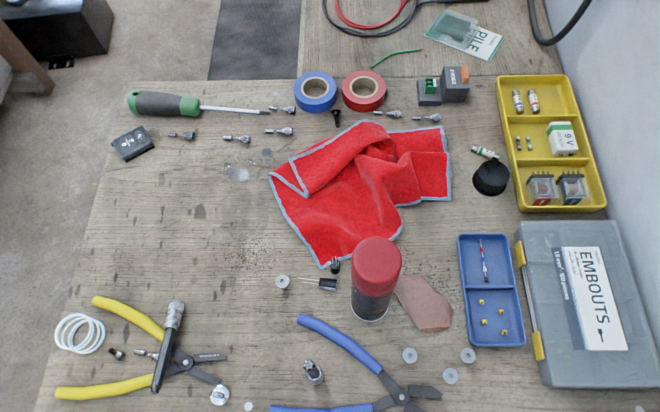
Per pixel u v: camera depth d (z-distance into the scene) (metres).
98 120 1.735
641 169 0.491
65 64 1.875
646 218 0.483
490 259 0.526
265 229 0.556
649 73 0.478
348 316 0.503
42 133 1.714
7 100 1.797
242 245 0.547
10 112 1.767
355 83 0.646
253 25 1.947
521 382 0.466
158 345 0.495
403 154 0.565
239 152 0.611
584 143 0.580
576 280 0.483
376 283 0.370
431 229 0.549
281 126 0.629
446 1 0.729
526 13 0.718
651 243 0.475
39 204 1.569
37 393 1.279
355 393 0.466
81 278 0.534
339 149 0.576
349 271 0.528
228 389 0.470
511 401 0.458
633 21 0.504
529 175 0.577
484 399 0.459
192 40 1.922
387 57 0.684
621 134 0.526
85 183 1.604
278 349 0.489
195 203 0.577
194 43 1.913
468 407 0.456
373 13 0.729
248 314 0.508
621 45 0.526
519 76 0.630
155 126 0.636
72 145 1.683
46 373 0.484
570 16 0.645
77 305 0.519
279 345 0.491
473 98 0.642
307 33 0.713
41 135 1.710
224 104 0.651
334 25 0.717
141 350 0.487
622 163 0.525
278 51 1.870
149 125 0.638
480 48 0.683
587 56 0.600
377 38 0.703
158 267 0.537
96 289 0.527
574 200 0.539
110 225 0.566
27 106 1.779
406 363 0.478
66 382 0.480
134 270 0.537
